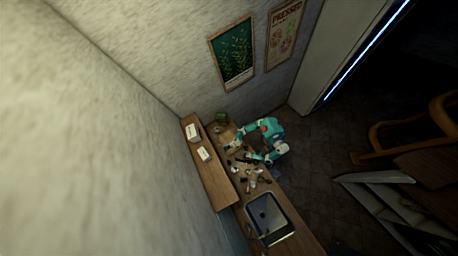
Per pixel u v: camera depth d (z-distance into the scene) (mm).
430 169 736
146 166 476
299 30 1139
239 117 2039
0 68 220
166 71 891
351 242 1320
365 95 2017
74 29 498
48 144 233
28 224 162
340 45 1077
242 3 752
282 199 1075
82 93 375
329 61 1250
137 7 559
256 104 1956
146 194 399
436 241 874
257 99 1846
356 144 1748
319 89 1567
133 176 392
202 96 1280
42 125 239
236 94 1518
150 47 721
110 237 244
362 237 1307
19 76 243
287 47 1243
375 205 1324
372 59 2277
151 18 617
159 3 585
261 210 1231
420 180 732
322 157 1832
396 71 2015
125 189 340
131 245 270
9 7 292
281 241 939
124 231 275
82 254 194
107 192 291
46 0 422
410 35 1766
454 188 742
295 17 994
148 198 397
